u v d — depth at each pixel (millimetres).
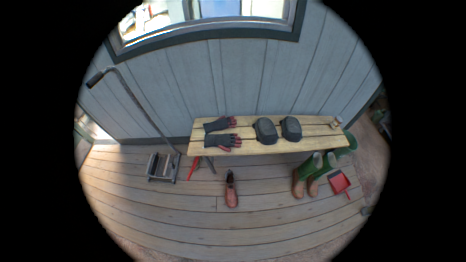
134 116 835
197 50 489
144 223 724
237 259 600
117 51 393
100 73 282
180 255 600
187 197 896
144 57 469
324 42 410
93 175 930
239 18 382
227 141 669
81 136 985
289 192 894
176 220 774
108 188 868
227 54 516
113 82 541
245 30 414
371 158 976
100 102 646
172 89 661
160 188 932
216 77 618
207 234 720
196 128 787
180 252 615
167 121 919
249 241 684
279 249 624
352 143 875
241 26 405
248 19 385
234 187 923
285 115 824
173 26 404
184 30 401
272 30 407
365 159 984
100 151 1163
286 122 707
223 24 396
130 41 405
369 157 990
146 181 964
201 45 470
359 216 631
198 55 511
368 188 773
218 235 717
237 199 872
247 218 793
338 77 572
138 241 612
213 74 602
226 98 755
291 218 762
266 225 750
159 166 1014
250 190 928
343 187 843
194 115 877
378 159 946
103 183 892
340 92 670
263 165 1059
